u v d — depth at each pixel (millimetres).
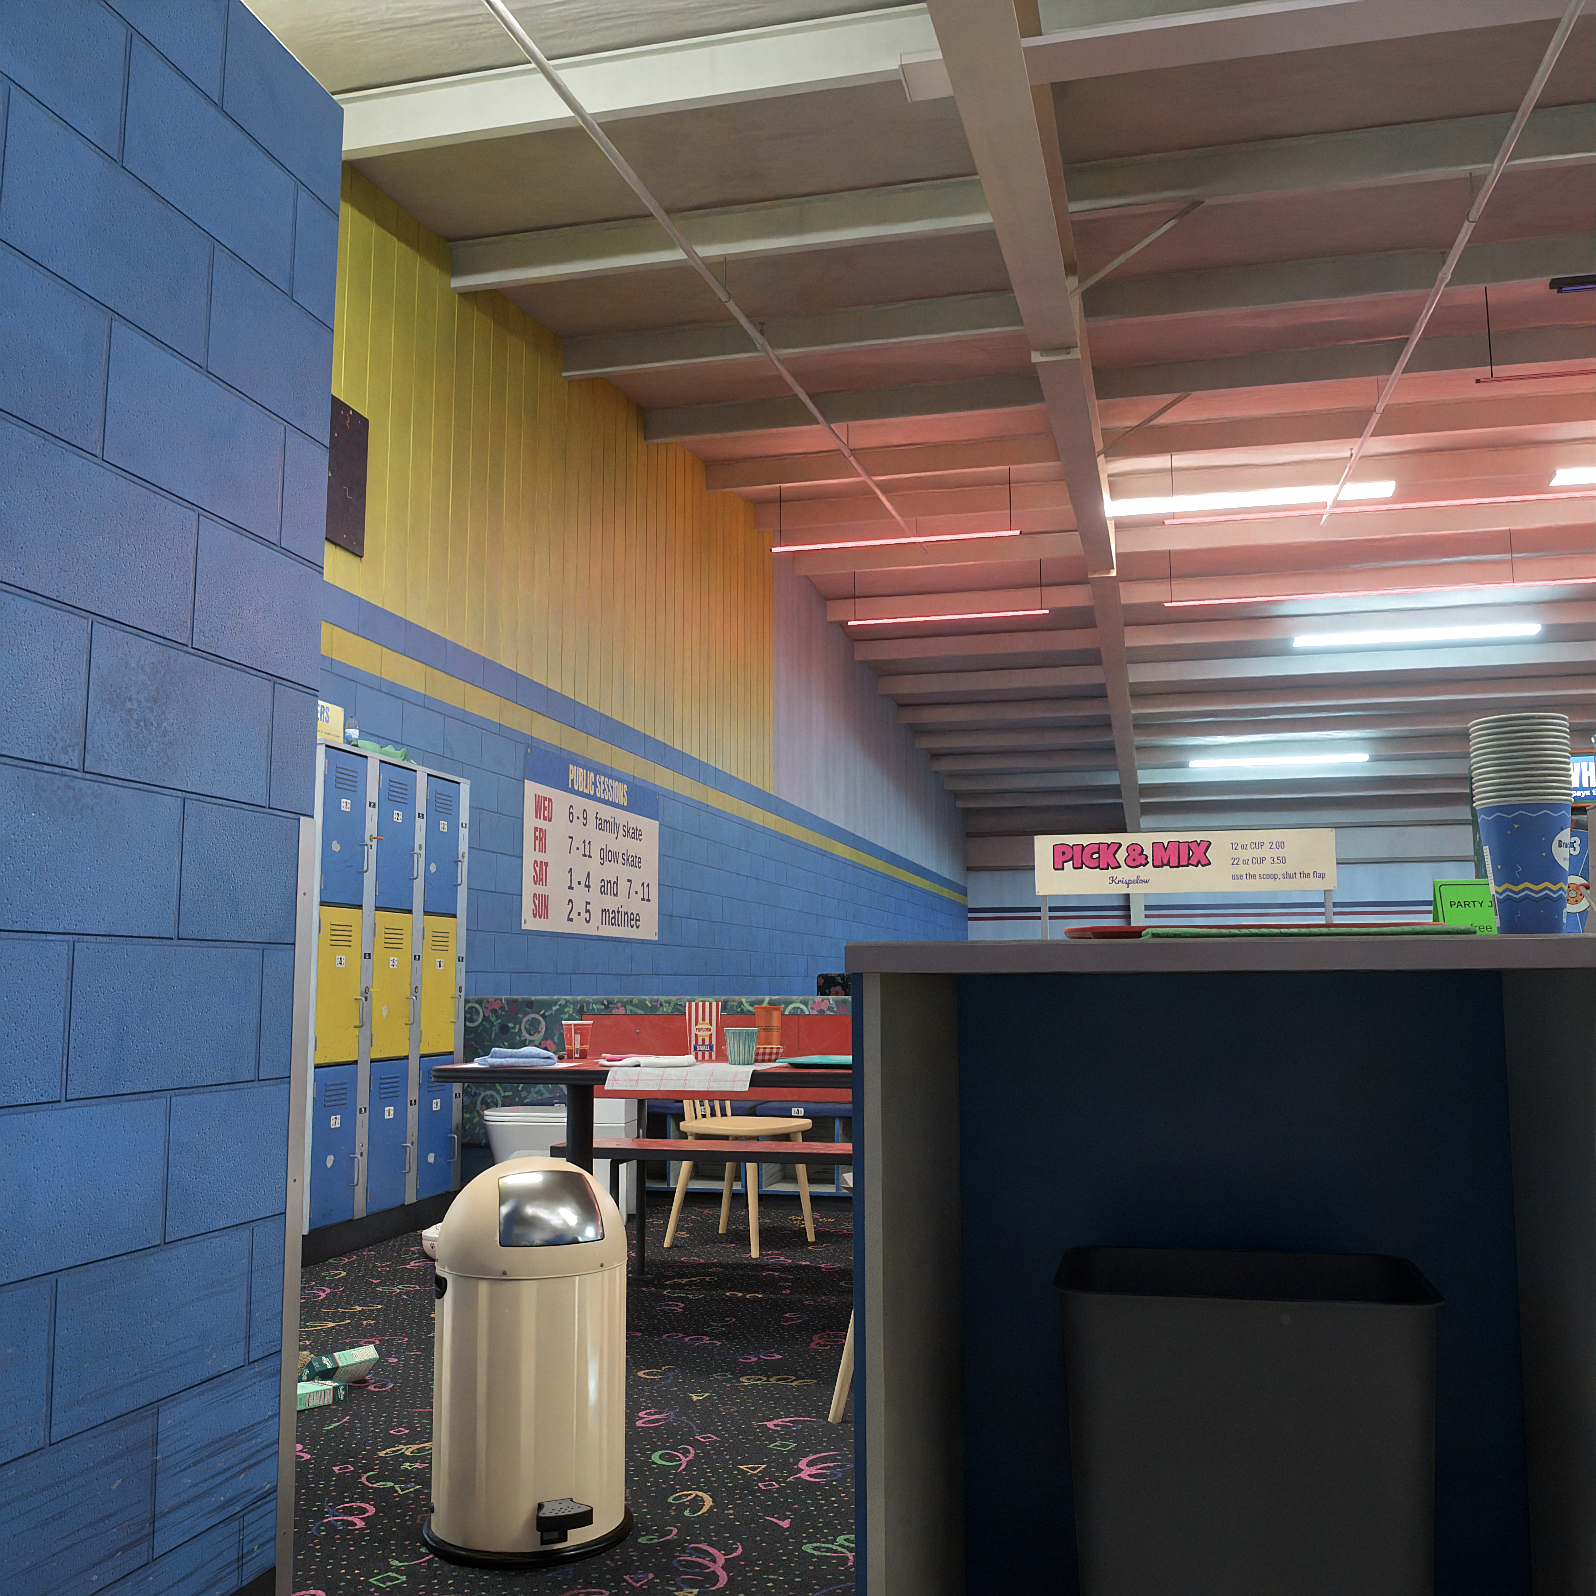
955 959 1470
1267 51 5196
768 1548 2538
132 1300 1921
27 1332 1740
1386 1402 1482
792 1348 3946
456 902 6214
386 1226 5625
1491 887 1463
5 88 1765
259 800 2237
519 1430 2484
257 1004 2214
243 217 2238
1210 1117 1970
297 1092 2306
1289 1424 1502
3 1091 1719
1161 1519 1523
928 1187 1765
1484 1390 1854
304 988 2335
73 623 1858
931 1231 1777
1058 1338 1980
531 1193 2582
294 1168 2290
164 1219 1989
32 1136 1761
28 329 1795
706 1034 4358
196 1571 2023
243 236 2237
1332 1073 1941
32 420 1798
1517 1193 1851
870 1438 1455
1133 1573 1525
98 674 1900
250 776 2216
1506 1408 1846
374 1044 5529
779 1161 4566
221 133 2188
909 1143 1646
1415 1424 1478
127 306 1974
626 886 9505
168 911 2021
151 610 2006
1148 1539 1524
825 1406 3400
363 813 5508
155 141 2039
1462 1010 1914
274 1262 2232
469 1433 2499
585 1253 2562
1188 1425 1524
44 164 1827
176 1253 2011
